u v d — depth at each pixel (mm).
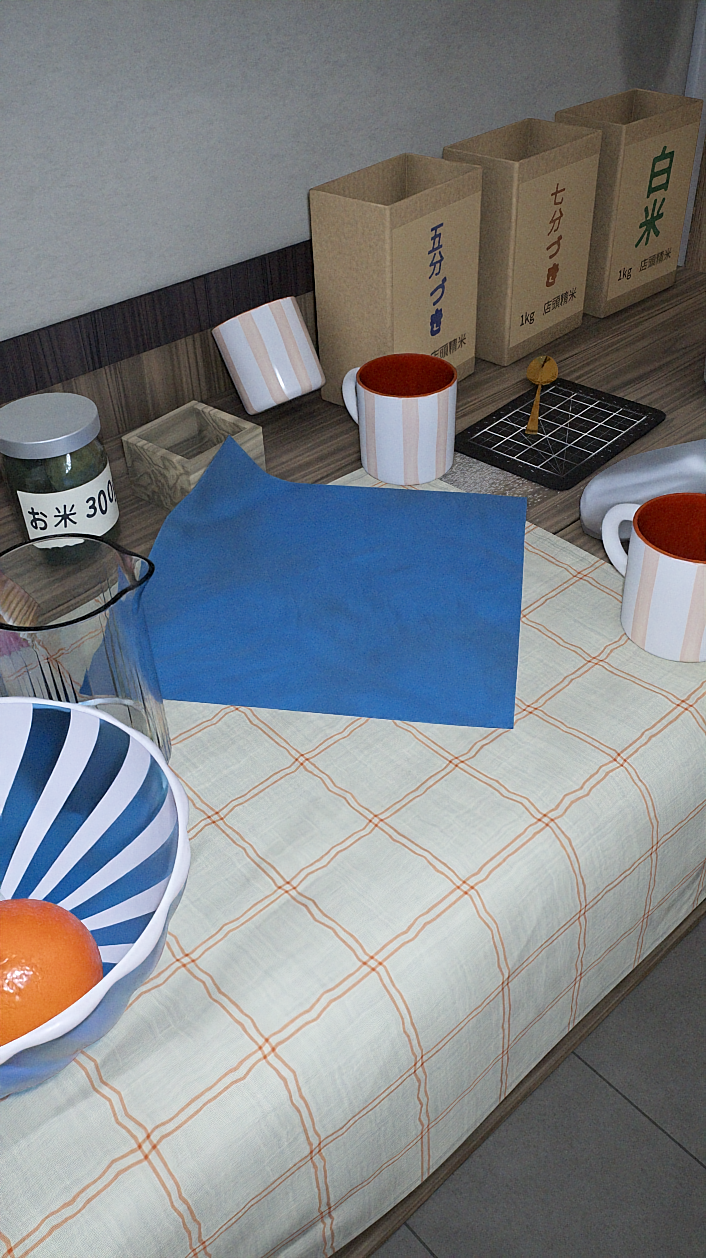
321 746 655
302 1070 494
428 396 838
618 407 989
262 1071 487
